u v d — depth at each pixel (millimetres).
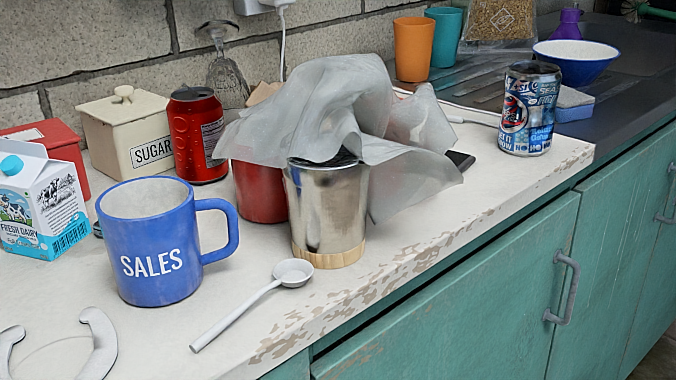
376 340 592
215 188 714
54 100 782
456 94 1001
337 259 553
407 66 1054
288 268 550
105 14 790
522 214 778
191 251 511
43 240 568
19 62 737
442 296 658
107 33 800
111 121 683
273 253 585
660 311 1500
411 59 1045
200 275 534
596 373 1258
